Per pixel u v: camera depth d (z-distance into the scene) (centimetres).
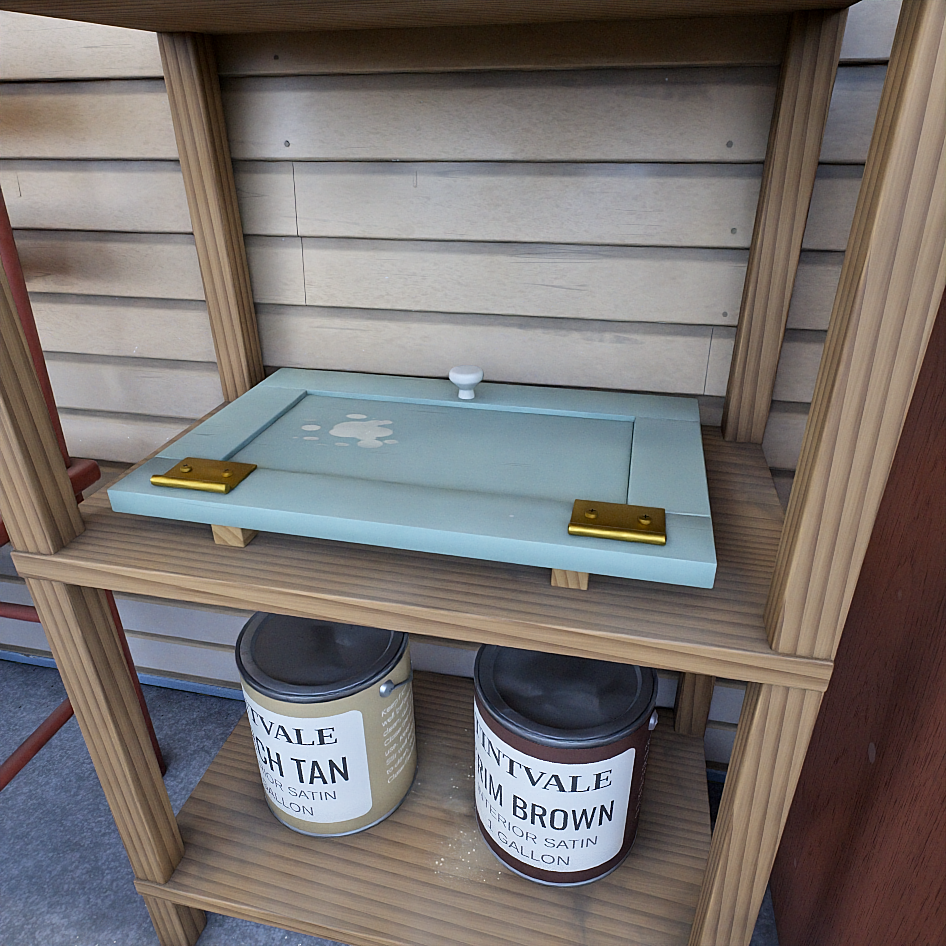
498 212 64.8
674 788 76.1
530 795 61.8
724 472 59.8
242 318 71.4
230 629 97.9
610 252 64.7
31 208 75.0
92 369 83.3
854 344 31.9
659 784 76.5
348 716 64.5
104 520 53.9
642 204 62.0
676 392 68.5
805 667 39.8
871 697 54.7
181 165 64.8
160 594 48.6
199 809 74.4
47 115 70.2
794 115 52.8
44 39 66.8
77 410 86.8
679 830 71.7
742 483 58.1
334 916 64.4
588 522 45.3
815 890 63.4
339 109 64.0
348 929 63.4
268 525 48.3
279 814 72.4
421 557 49.0
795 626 39.2
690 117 58.2
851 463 34.4
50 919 76.1
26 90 69.8
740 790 45.7
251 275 73.1
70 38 66.2
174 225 72.1
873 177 30.1
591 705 61.9
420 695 88.4
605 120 59.6
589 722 60.2
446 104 61.9
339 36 61.1
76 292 78.2
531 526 45.4
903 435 53.3
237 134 66.7
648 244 63.0
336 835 71.2
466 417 62.6
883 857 49.9
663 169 60.7
